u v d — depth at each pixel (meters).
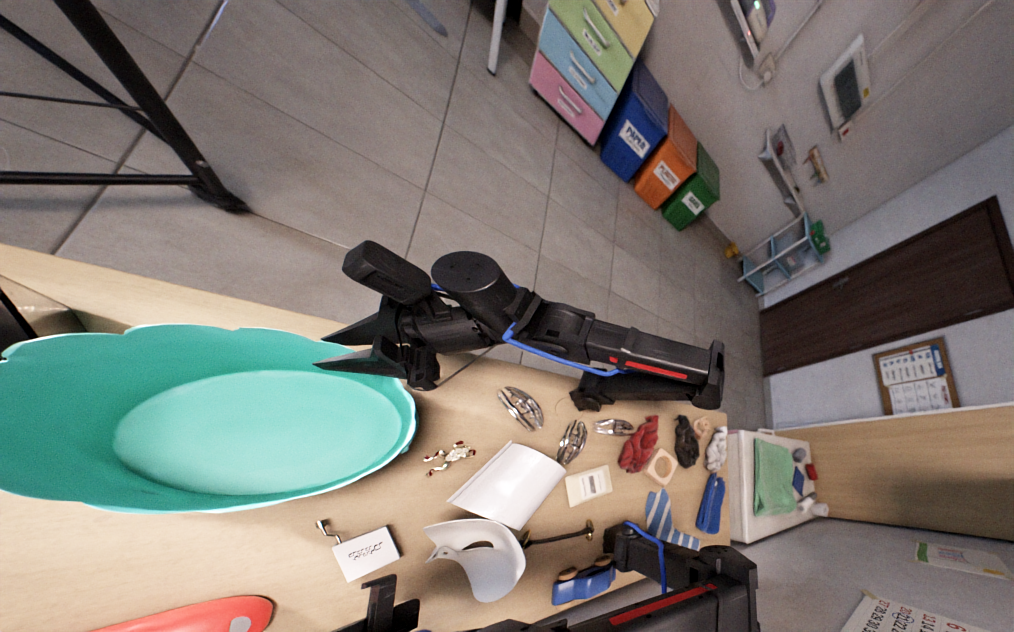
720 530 0.925
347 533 0.376
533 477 0.446
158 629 0.291
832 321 2.744
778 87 1.843
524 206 1.435
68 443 0.271
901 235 2.463
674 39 1.652
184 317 0.332
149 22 0.839
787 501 1.154
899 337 2.302
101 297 0.309
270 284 0.859
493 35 1.335
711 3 1.545
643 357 0.381
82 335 0.245
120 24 0.813
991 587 0.678
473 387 0.493
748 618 0.304
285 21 1.000
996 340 1.924
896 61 1.768
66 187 0.721
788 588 0.645
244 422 0.340
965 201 2.204
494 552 0.444
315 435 0.369
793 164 2.268
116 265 0.733
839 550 0.939
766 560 0.836
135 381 0.293
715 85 1.826
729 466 1.092
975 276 2.068
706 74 1.780
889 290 2.440
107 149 0.759
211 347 0.300
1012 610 0.575
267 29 0.970
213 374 0.332
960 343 2.045
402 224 1.083
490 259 0.305
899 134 2.114
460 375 0.483
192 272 0.788
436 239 1.146
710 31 1.628
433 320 0.324
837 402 2.558
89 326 0.303
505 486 0.421
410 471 0.423
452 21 1.368
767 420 3.039
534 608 0.507
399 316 0.342
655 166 1.902
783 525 1.187
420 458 0.432
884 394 2.299
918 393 2.144
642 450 0.691
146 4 0.844
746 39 1.573
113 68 0.577
